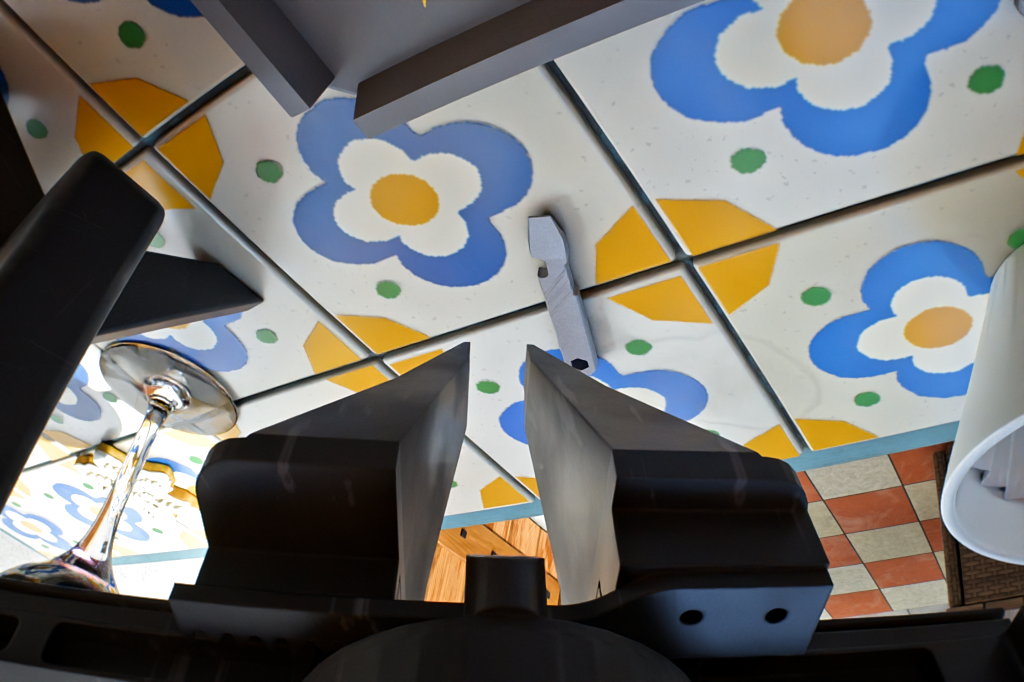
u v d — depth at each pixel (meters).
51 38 0.231
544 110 0.229
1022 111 0.198
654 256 0.265
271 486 0.109
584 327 0.290
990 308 0.230
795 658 0.115
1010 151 0.208
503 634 0.088
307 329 0.329
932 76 0.197
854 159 0.222
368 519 0.112
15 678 0.102
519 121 0.233
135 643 0.110
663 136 0.228
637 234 0.259
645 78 0.215
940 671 0.111
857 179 0.227
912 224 0.235
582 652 0.088
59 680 0.102
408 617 0.103
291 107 0.208
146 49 0.231
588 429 0.127
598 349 0.307
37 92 0.250
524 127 0.234
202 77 0.237
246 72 0.238
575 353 0.302
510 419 0.354
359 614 0.103
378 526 0.113
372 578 0.113
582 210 0.256
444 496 0.159
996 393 0.193
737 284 0.268
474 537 1.858
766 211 0.243
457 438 0.168
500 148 0.241
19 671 0.101
